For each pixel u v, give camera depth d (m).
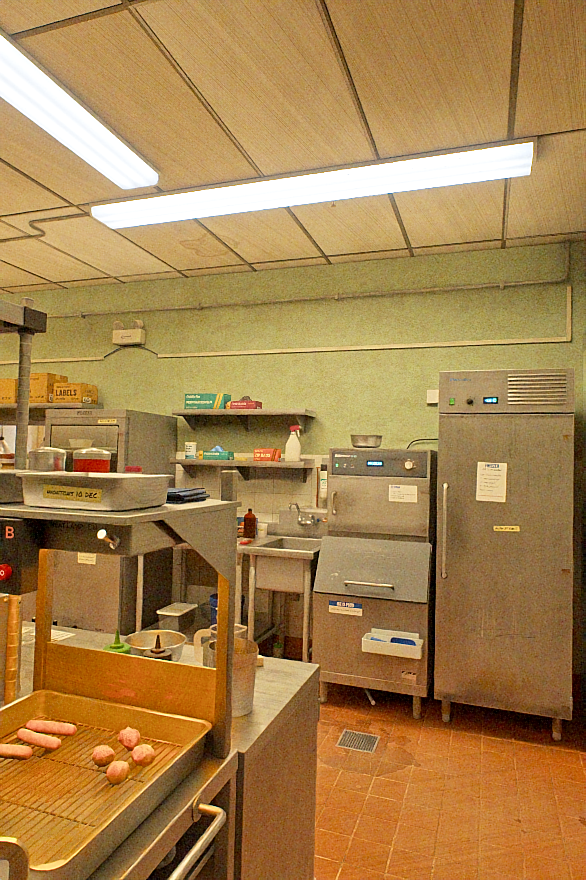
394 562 3.450
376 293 4.196
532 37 2.019
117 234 3.894
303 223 3.647
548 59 2.126
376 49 2.098
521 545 3.117
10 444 10.245
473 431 3.225
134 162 2.825
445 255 4.096
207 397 4.445
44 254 4.331
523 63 2.150
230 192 3.126
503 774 2.760
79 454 1.108
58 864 0.703
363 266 4.291
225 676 1.090
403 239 3.860
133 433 4.138
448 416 3.272
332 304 4.358
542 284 3.876
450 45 2.068
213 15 1.957
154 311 4.876
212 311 4.693
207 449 4.652
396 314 4.193
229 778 1.088
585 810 2.486
